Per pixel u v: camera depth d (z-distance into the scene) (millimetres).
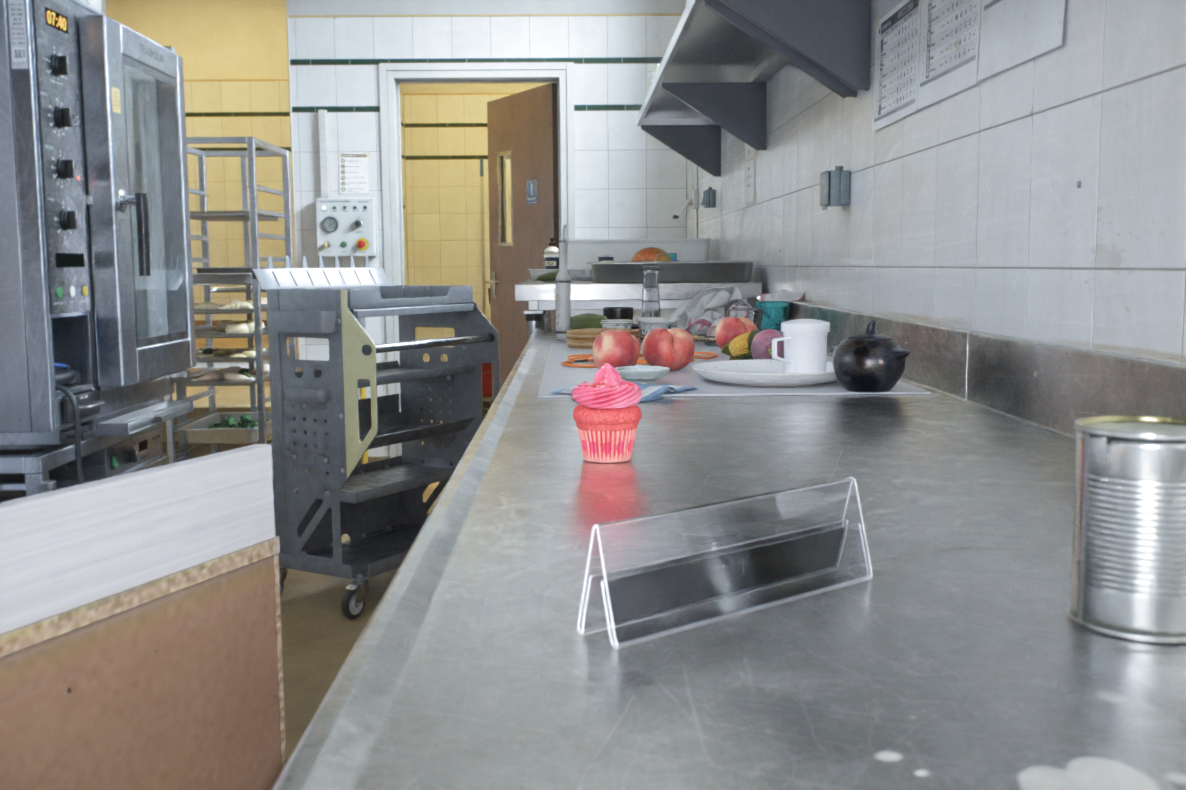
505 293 6813
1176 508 602
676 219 6101
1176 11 1159
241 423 5064
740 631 636
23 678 754
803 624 647
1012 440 1303
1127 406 1185
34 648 762
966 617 657
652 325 3012
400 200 6143
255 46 7963
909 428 1404
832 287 2704
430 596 705
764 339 2173
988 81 1682
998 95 1643
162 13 7928
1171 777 452
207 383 4610
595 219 6093
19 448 3136
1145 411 1148
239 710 959
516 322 6705
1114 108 1293
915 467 1137
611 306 3612
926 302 1987
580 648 610
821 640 619
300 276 3973
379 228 6078
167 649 877
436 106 8705
